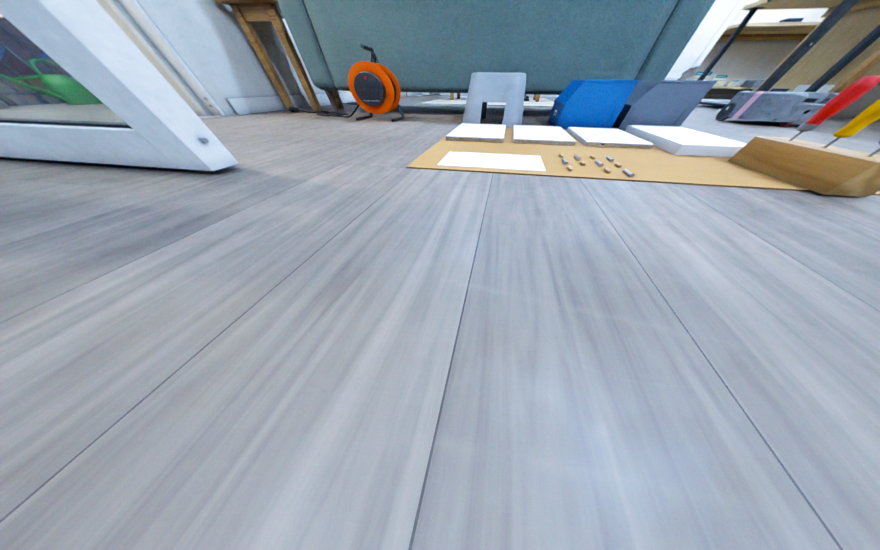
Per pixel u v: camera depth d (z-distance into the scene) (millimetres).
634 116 904
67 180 426
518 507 103
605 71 1063
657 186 433
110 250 253
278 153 602
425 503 103
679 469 113
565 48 1017
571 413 132
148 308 190
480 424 128
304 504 103
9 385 141
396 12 1002
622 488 108
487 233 291
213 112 1190
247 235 281
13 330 172
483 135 749
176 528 97
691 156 609
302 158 565
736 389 144
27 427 124
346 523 98
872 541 96
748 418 131
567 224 312
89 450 117
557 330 177
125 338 168
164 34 949
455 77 1169
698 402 138
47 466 112
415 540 95
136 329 174
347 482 109
